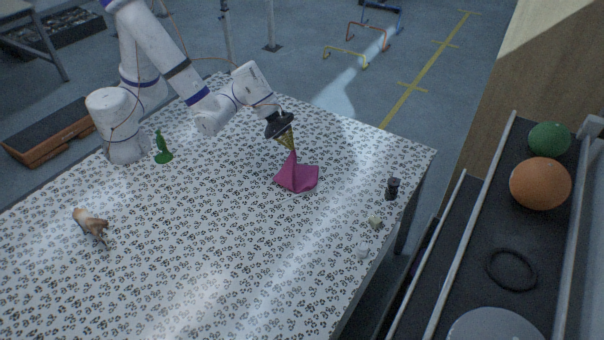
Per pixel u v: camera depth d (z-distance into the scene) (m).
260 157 1.689
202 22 4.559
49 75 3.709
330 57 3.952
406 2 4.986
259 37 4.277
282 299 1.216
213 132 1.355
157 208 1.483
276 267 1.298
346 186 1.564
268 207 1.486
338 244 1.364
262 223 1.431
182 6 4.902
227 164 1.658
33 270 1.291
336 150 1.722
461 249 0.960
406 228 2.071
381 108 3.313
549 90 1.437
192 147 1.738
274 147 1.737
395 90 3.513
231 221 1.437
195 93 1.300
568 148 1.252
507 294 0.888
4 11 3.044
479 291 0.894
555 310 0.865
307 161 1.671
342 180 1.589
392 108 3.310
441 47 4.101
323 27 4.457
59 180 1.591
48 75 3.709
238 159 1.680
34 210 1.476
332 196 1.526
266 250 1.346
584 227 1.139
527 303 0.873
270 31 3.950
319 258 1.323
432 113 3.261
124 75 1.550
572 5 1.243
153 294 1.229
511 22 1.367
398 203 1.499
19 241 1.374
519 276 0.921
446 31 4.380
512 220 1.042
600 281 0.882
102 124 1.530
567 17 1.270
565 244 0.991
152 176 1.607
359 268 1.295
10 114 3.259
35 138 2.799
